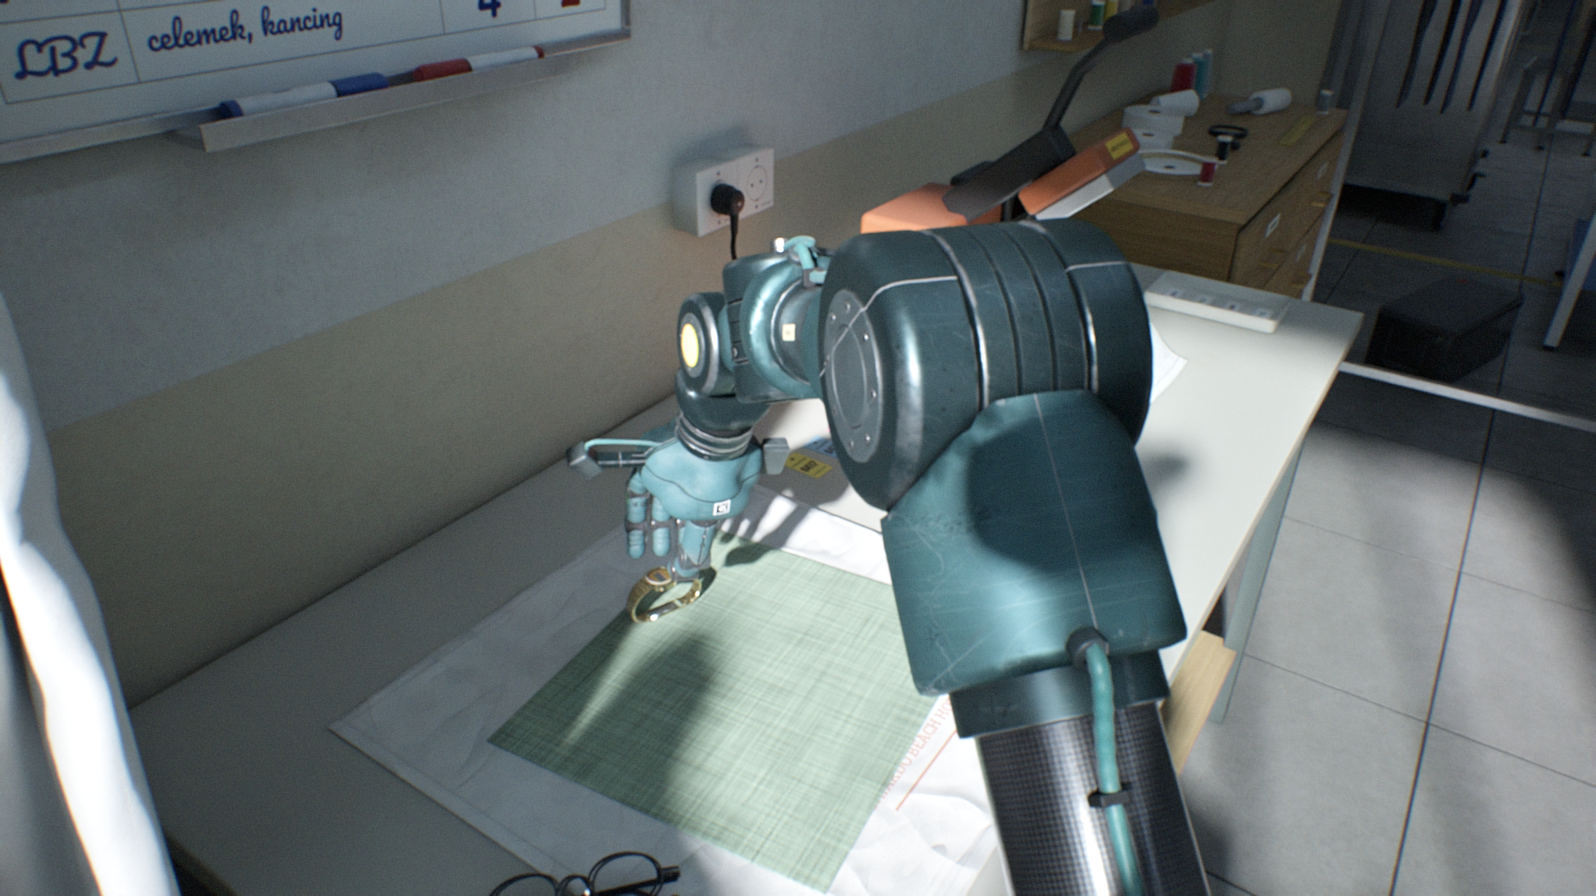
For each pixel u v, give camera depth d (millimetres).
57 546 415
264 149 853
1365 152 4720
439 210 1012
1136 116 2359
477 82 930
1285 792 1936
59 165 735
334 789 815
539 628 980
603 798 812
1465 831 1869
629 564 1068
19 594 406
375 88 863
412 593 1023
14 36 674
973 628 357
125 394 817
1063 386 378
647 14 1169
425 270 1019
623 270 1257
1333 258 4419
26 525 401
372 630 975
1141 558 363
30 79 688
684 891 742
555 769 833
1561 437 3125
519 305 1133
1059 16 2083
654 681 921
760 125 1402
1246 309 1681
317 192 902
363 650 952
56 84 701
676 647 960
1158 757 360
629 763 840
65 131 712
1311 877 1779
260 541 952
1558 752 2038
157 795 806
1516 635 2337
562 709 889
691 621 991
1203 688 1906
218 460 896
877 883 752
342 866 756
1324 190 2612
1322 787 1948
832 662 947
